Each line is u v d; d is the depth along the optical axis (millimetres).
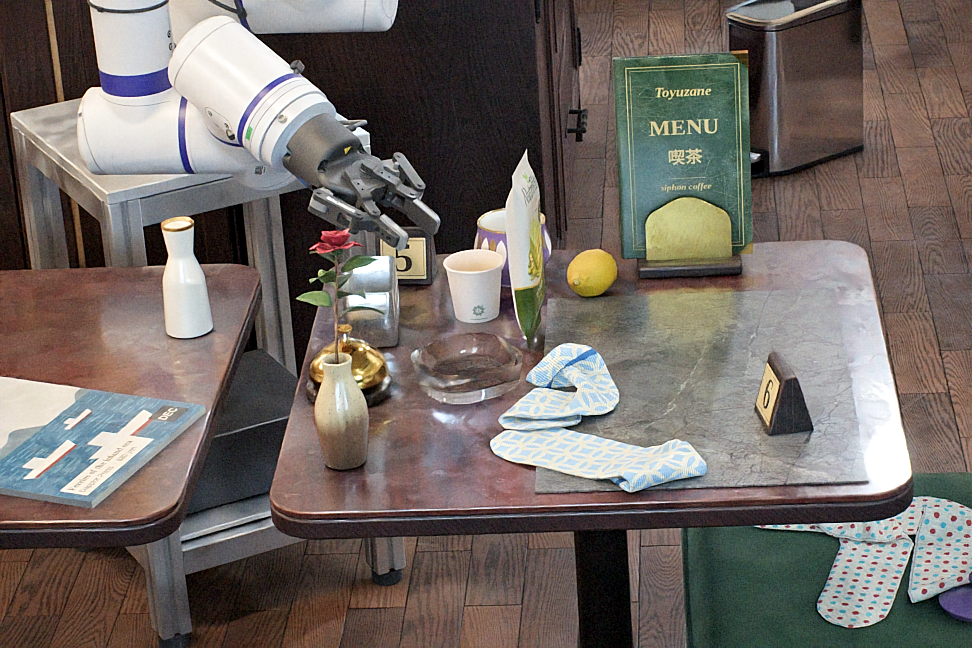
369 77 3773
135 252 3268
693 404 2587
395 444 2552
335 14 3281
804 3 4865
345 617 3537
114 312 2884
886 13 5746
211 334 2815
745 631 2654
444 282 2905
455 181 3828
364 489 2471
